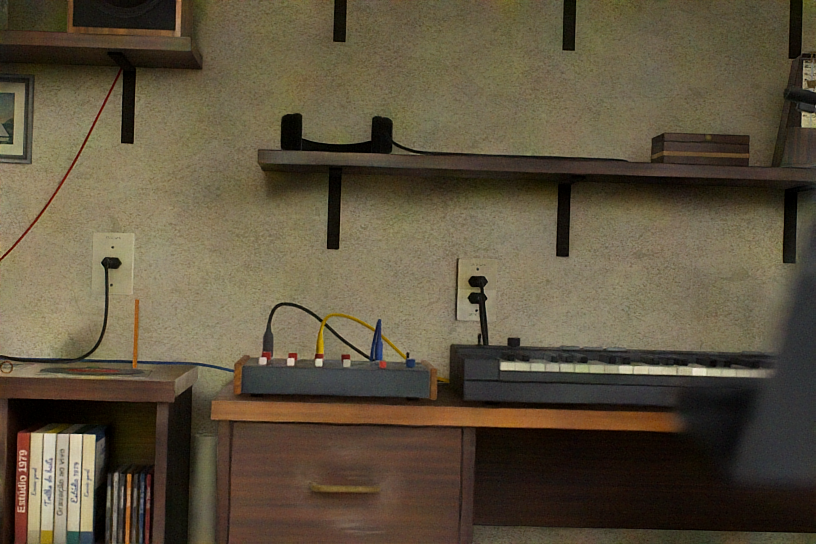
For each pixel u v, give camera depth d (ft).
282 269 10.000
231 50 9.996
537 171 9.352
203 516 9.356
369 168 9.437
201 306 9.975
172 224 9.971
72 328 9.938
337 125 10.022
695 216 10.122
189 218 9.976
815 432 1.769
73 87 9.949
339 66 10.026
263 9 10.007
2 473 8.419
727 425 1.890
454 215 10.052
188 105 9.981
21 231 9.928
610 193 10.098
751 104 10.144
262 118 10.001
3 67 9.930
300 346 10.002
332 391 8.256
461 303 10.010
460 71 10.060
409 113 10.044
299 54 10.015
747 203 10.138
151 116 9.970
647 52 10.116
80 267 9.943
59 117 9.944
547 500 9.943
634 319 10.099
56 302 9.934
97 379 8.376
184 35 9.378
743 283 10.133
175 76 9.978
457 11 10.062
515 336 10.064
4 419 8.422
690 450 9.987
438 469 8.065
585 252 10.088
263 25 10.006
